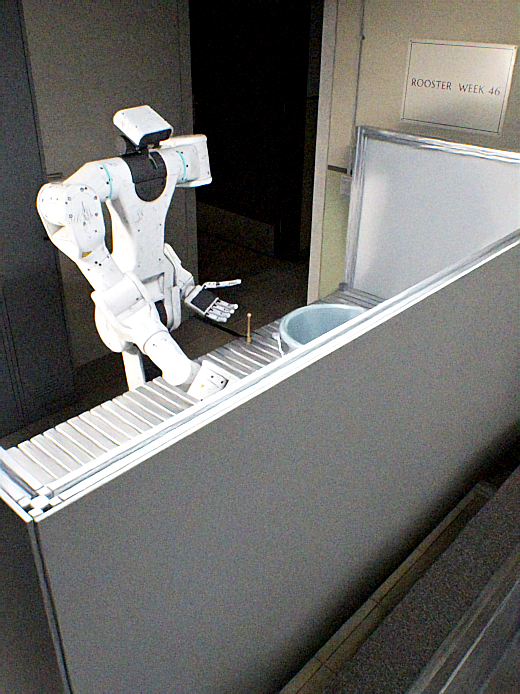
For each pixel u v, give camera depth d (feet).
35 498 1.860
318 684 6.189
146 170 5.440
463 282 3.427
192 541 2.375
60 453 5.157
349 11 8.232
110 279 5.421
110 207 5.655
